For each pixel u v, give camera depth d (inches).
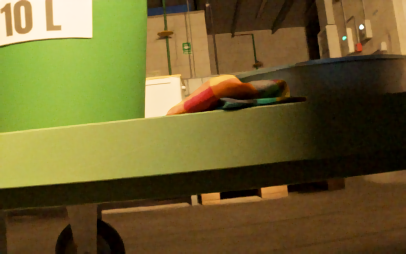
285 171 17.91
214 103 16.54
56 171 16.03
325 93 23.81
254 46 419.38
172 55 287.15
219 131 16.07
